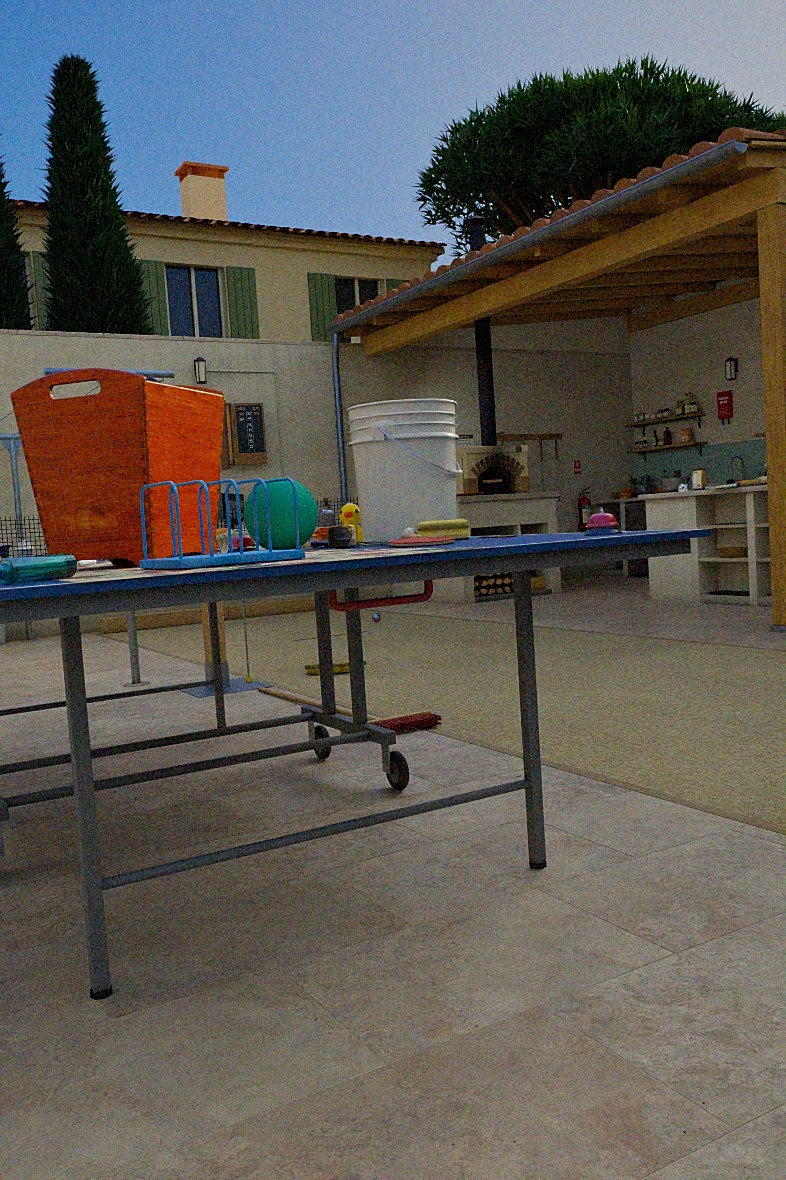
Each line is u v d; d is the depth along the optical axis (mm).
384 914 2054
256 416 9336
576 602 8581
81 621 8677
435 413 2570
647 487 11120
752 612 6995
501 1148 1275
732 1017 1559
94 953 1752
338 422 9812
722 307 10592
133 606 1495
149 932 2040
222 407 2127
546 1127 1312
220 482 1757
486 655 5715
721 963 1743
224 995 1742
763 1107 1326
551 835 2484
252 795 3037
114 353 8762
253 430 9331
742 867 2187
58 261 11205
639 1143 1268
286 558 1764
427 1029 1582
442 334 10492
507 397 10941
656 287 10200
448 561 1780
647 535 1983
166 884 2313
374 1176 1237
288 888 2237
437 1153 1273
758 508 7346
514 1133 1304
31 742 4066
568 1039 1525
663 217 6392
